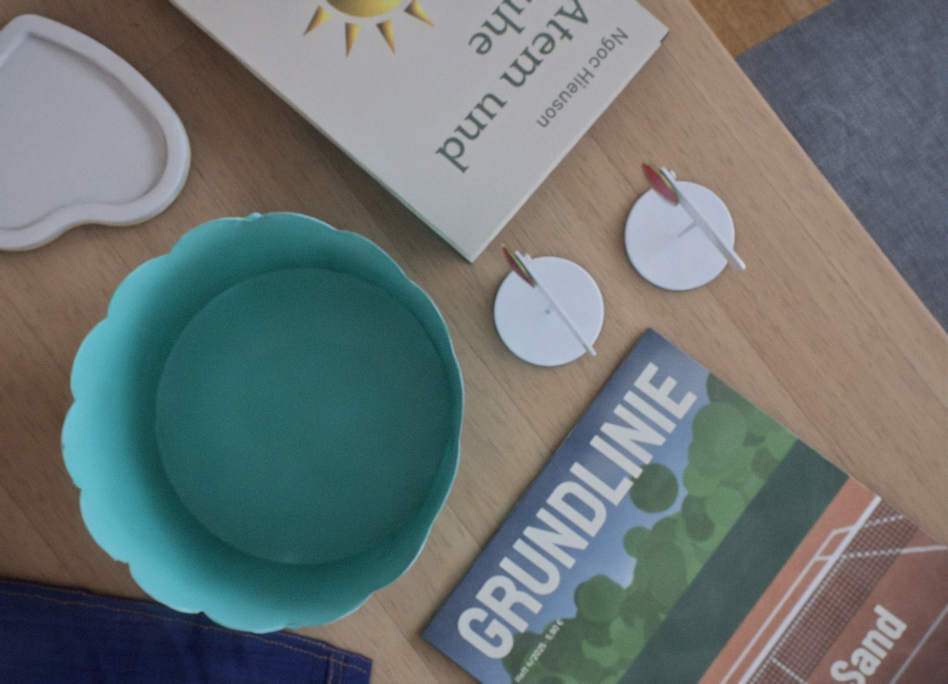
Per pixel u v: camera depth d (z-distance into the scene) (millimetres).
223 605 646
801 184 750
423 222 751
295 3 725
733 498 739
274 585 696
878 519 739
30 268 751
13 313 750
